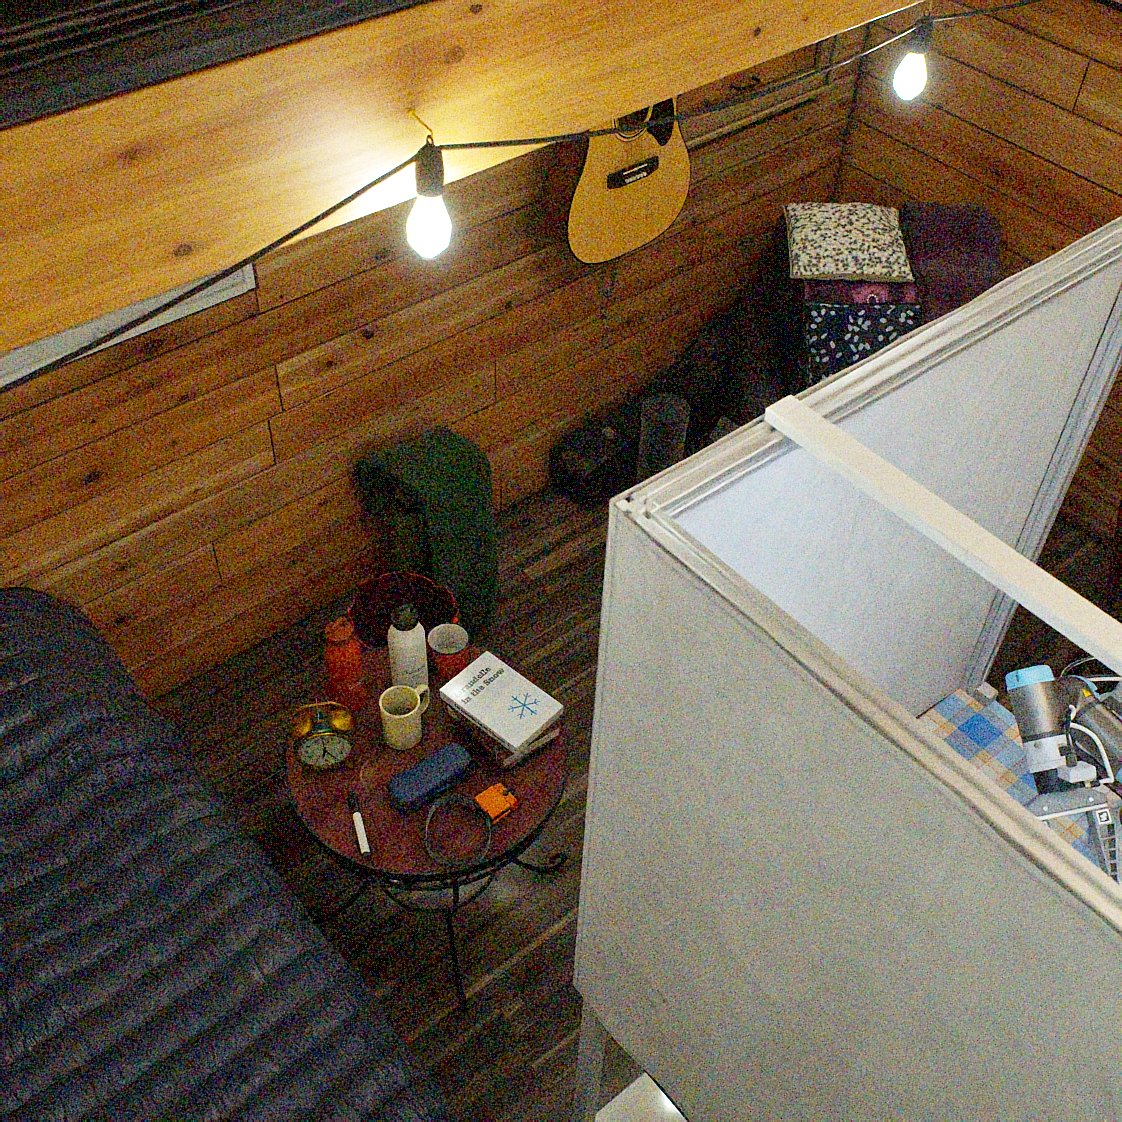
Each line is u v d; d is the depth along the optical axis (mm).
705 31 1283
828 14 1394
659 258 3542
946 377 1489
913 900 1070
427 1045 2639
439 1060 2618
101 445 2671
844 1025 1266
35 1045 1951
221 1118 1871
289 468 3073
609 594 1252
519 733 2401
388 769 2436
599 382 3694
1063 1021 976
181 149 980
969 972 1045
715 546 1365
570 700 3273
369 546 3443
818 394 1295
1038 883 927
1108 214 3243
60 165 924
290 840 2966
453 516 3114
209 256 1052
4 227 924
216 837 2206
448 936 2809
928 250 3233
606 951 1685
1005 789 2127
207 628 3209
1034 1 1693
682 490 1189
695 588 1120
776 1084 1447
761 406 3115
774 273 3393
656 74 1273
